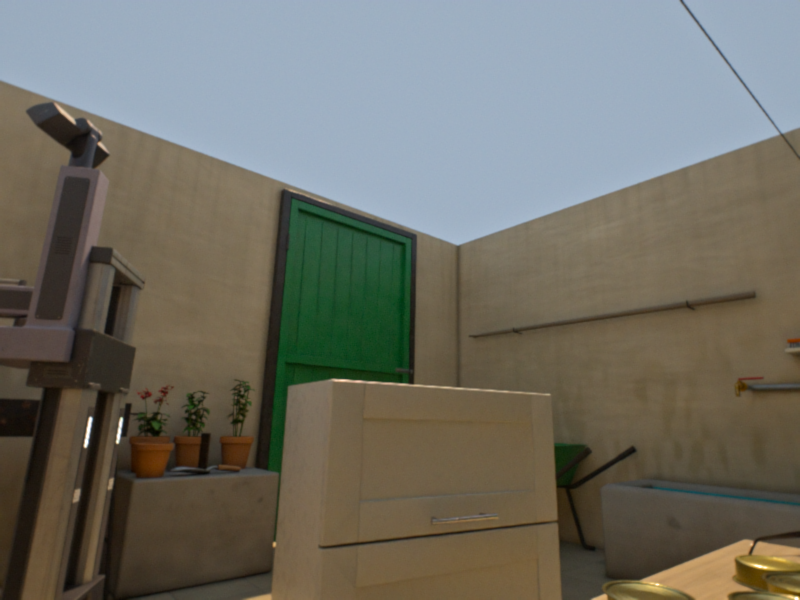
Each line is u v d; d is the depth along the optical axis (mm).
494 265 3682
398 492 1229
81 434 1367
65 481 1321
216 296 2628
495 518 1306
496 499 1371
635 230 2889
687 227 2667
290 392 1459
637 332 2771
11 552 1259
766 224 2387
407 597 1185
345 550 1124
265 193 2933
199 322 2545
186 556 1942
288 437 1414
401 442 1261
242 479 2138
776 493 2126
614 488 2254
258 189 2906
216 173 2750
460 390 1383
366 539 1155
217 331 2599
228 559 2043
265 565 2139
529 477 1456
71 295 1396
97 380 1450
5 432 1668
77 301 1417
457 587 1259
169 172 2578
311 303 2996
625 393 2761
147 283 2413
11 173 2128
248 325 2718
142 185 2478
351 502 1155
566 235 3246
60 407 1360
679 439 2508
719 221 2550
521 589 1360
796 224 2294
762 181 2433
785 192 2351
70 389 1376
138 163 2483
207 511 2022
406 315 3451
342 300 3152
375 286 3354
